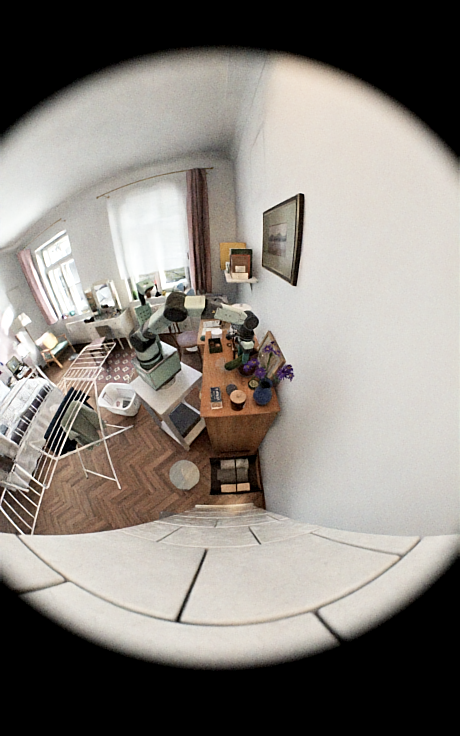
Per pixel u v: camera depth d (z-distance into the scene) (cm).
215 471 124.7
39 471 87.7
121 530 17.2
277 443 87.5
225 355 117.8
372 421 22.8
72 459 116.4
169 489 112.0
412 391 13.7
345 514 21.0
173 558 11.0
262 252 88.1
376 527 10.5
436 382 9.1
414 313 12.7
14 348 158.5
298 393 63.9
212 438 108.1
